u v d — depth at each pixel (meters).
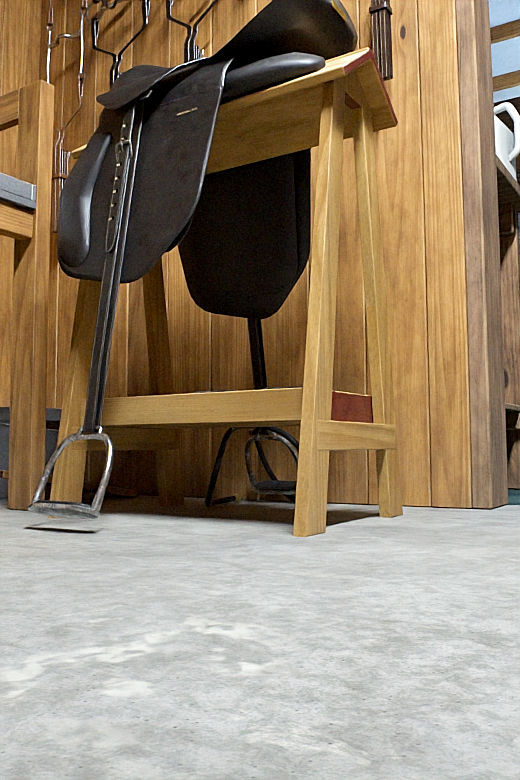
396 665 0.408
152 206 1.189
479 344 1.427
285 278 1.468
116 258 1.200
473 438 1.421
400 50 1.561
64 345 2.073
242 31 1.174
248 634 0.479
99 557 0.817
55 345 2.092
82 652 0.437
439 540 0.951
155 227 1.173
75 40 2.140
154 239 1.167
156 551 0.864
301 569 0.734
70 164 2.112
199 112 1.182
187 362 1.824
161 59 1.943
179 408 1.201
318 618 0.523
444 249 1.479
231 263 1.533
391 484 1.266
